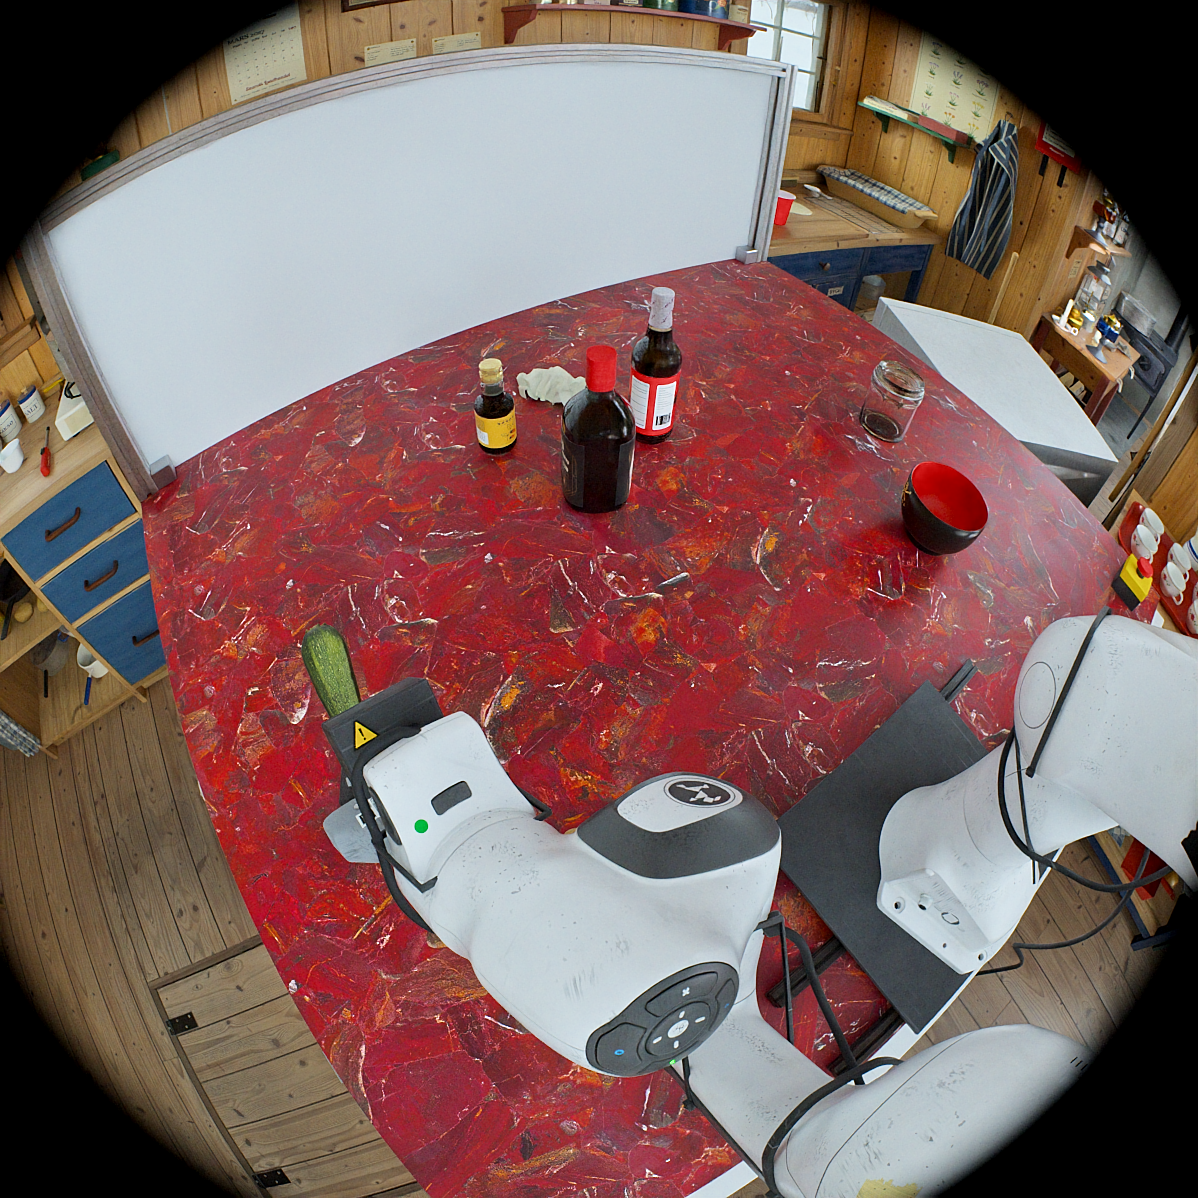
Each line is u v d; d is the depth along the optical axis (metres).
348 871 0.552
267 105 0.500
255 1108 0.981
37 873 1.224
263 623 0.708
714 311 1.125
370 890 0.543
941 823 0.457
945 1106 0.105
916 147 1.767
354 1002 0.477
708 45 1.396
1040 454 1.131
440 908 0.269
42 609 1.203
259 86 0.907
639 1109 0.428
